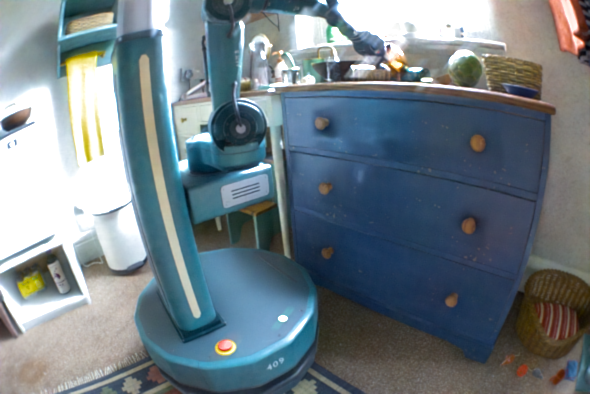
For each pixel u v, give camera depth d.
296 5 0.478
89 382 0.655
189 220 0.587
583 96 0.524
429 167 0.692
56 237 0.952
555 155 0.712
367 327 0.947
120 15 0.432
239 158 0.525
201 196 0.588
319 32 1.435
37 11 0.751
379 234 0.873
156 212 0.524
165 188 0.524
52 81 1.047
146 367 0.781
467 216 0.649
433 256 0.754
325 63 0.879
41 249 0.860
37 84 0.974
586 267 0.651
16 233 0.762
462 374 0.666
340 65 0.859
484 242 0.629
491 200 0.589
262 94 1.018
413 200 0.754
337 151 0.888
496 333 0.640
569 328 0.554
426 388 0.660
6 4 0.454
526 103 0.441
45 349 0.732
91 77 1.158
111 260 1.289
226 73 0.476
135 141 0.468
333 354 0.852
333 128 0.870
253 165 0.579
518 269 0.565
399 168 0.757
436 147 0.660
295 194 1.084
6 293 0.731
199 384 0.582
